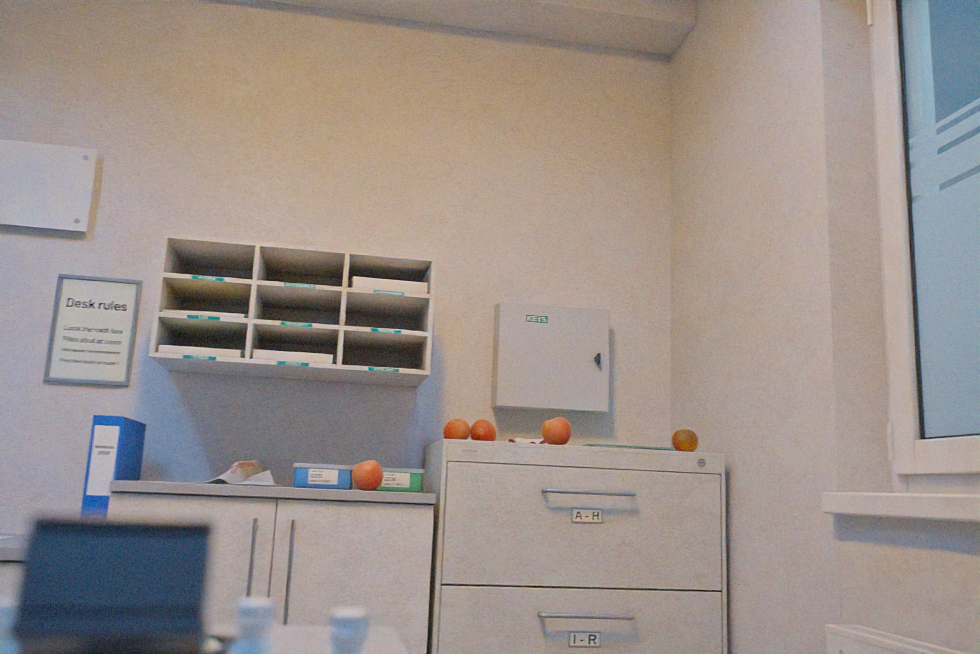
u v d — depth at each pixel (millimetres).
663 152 3021
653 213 2971
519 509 2251
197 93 2755
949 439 1718
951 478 1735
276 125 2784
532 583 2222
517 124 2939
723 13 2676
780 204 2236
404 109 2874
